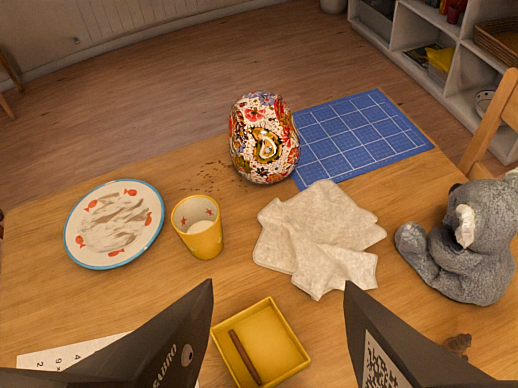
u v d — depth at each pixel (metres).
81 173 1.850
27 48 2.374
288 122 0.614
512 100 0.649
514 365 0.458
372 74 2.137
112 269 0.620
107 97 2.250
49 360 0.525
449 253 0.492
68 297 0.593
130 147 1.930
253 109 0.604
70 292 0.598
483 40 1.472
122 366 0.073
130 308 0.573
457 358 0.073
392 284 0.559
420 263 0.551
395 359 0.078
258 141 0.598
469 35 1.566
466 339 0.434
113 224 0.672
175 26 2.698
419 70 2.006
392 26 2.024
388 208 0.645
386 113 0.794
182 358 0.093
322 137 0.764
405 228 0.542
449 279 0.513
